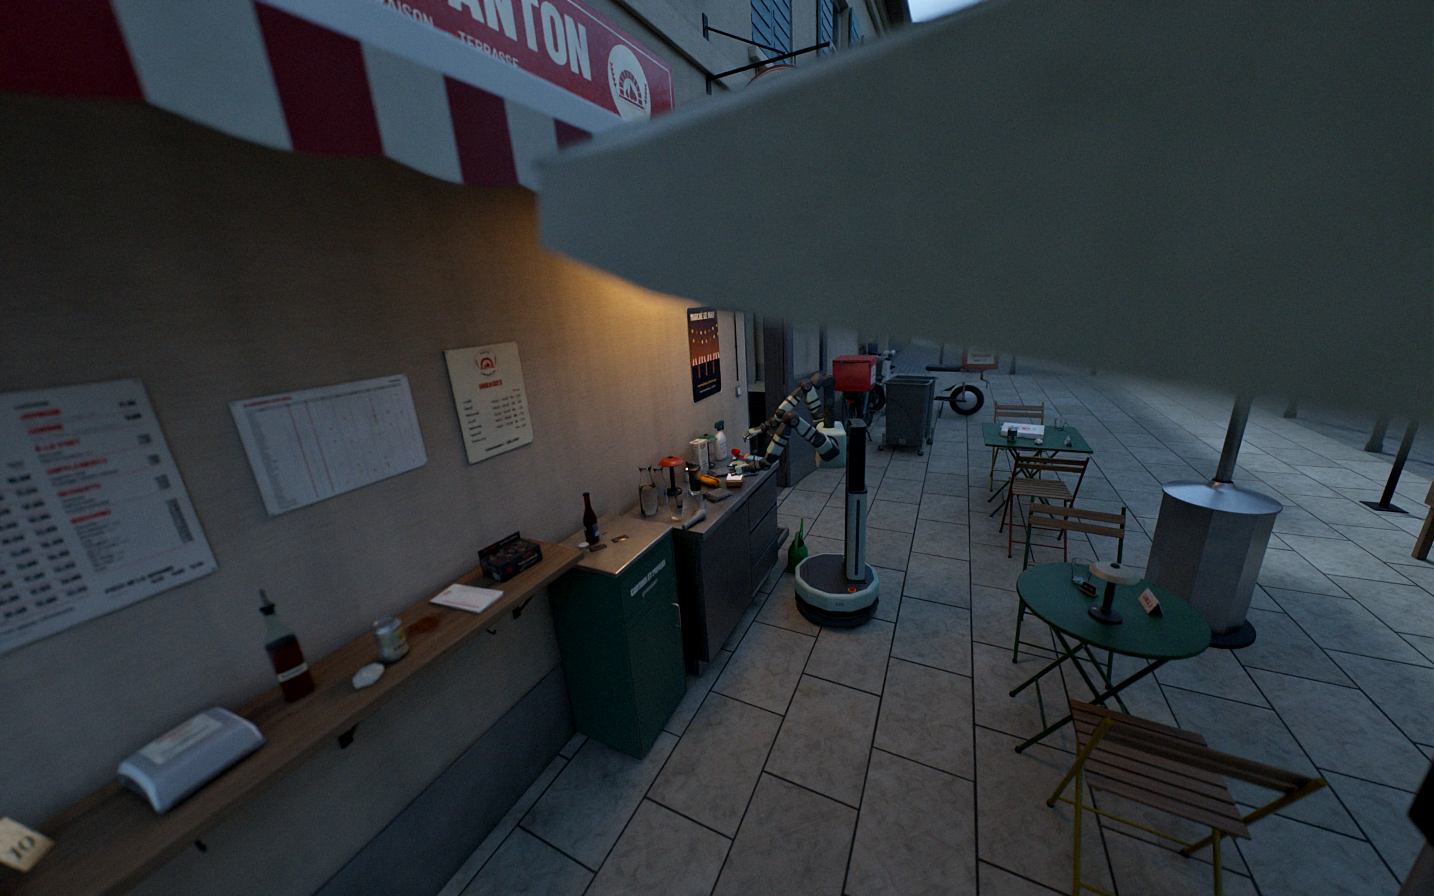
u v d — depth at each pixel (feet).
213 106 1.891
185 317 3.439
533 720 6.712
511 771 6.423
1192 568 8.469
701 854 5.802
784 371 15.395
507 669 6.294
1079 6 0.423
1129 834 5.724
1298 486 14.205
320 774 4.430
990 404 25.833
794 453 16.412
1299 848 5.476
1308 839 5.555
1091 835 5.733
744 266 0.862
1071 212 0.447
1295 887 5.138
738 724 7.530
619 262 1.169
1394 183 0.309
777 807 6.276
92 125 3.014
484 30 5.220
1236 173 0.362
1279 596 9.600
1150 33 0.390
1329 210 0.330
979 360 0.566
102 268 3.091
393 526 4.850
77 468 3.049
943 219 0.558
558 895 5.492
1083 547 11.777
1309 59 0.329
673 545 7.820
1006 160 0.483
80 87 1.602
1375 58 0.309
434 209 4.980
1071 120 0.437
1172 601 6.182
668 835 6.032
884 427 22.897
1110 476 15.760
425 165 2.651
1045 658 8.439
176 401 3.430
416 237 4.838
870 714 7.558
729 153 0.815
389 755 4.989
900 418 18.785
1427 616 8.825
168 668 3.495
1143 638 5.593
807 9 14.877
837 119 0.645
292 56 2.099
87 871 2.737
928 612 9.816
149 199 3.246
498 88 3.017
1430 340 0.305
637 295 8.200
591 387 7.337
